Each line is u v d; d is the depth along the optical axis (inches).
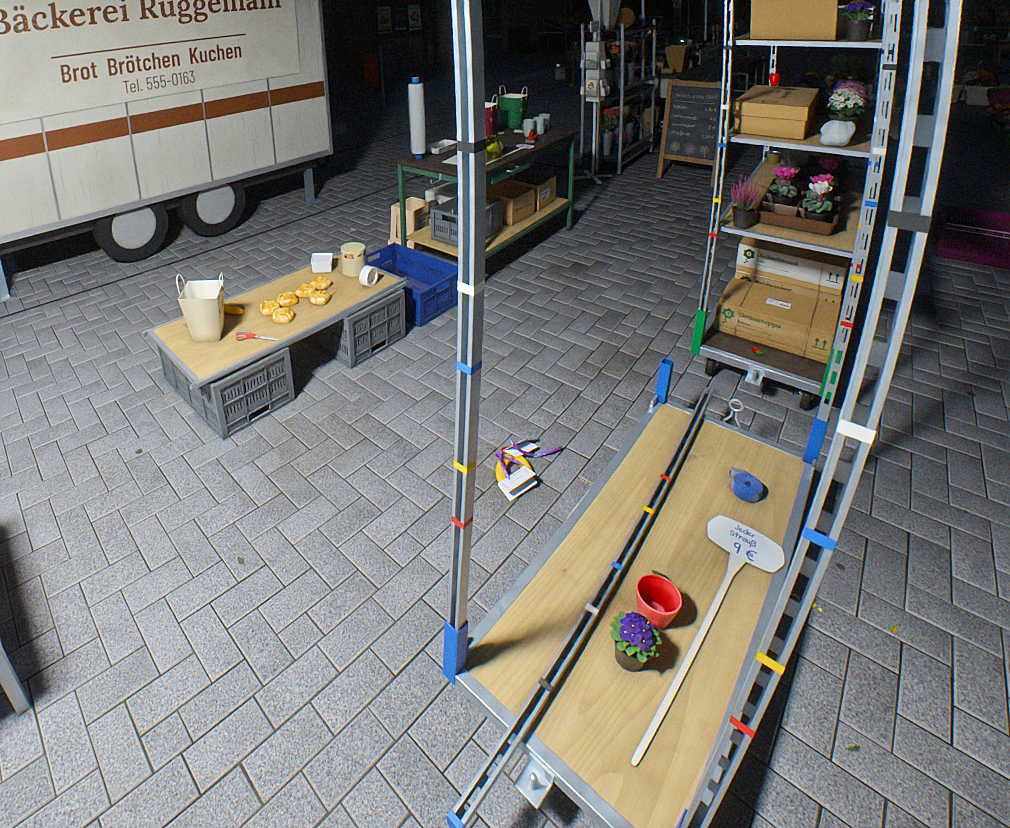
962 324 82.47
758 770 33.21
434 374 97.97
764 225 77.31
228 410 85.17
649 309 108.59
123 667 48.13
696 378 84.83
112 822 34.68
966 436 59.84
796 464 55.81
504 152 134.44
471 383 33.92
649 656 37.18
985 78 232.02
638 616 39.13
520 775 33.22
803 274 84.35
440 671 46.26
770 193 86.80
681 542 49.56
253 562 61.32
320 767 38.67
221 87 169.58
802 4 67.22
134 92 151.65
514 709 36.96
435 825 33.73
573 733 34.45
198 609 55.15
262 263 153.87
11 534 65.07
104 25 144.16
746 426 71.88
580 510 56.25
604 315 109.29
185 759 39.72
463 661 40.89
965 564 44.32
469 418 34.46
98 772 38.39
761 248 90.24
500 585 55.00
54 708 43.68
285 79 184.41
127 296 138.09
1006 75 307.19
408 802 35.52
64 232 146.38
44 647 49.93
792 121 71.31
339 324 103.26
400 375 98.86
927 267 103.14
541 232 156.40
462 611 39.15
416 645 49.32
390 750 39.64
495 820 33.55
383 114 359.83
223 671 47.82
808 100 73.45
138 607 55.20
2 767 38.23
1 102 129.14
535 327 108.94
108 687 46.00
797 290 85.62
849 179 90.34
